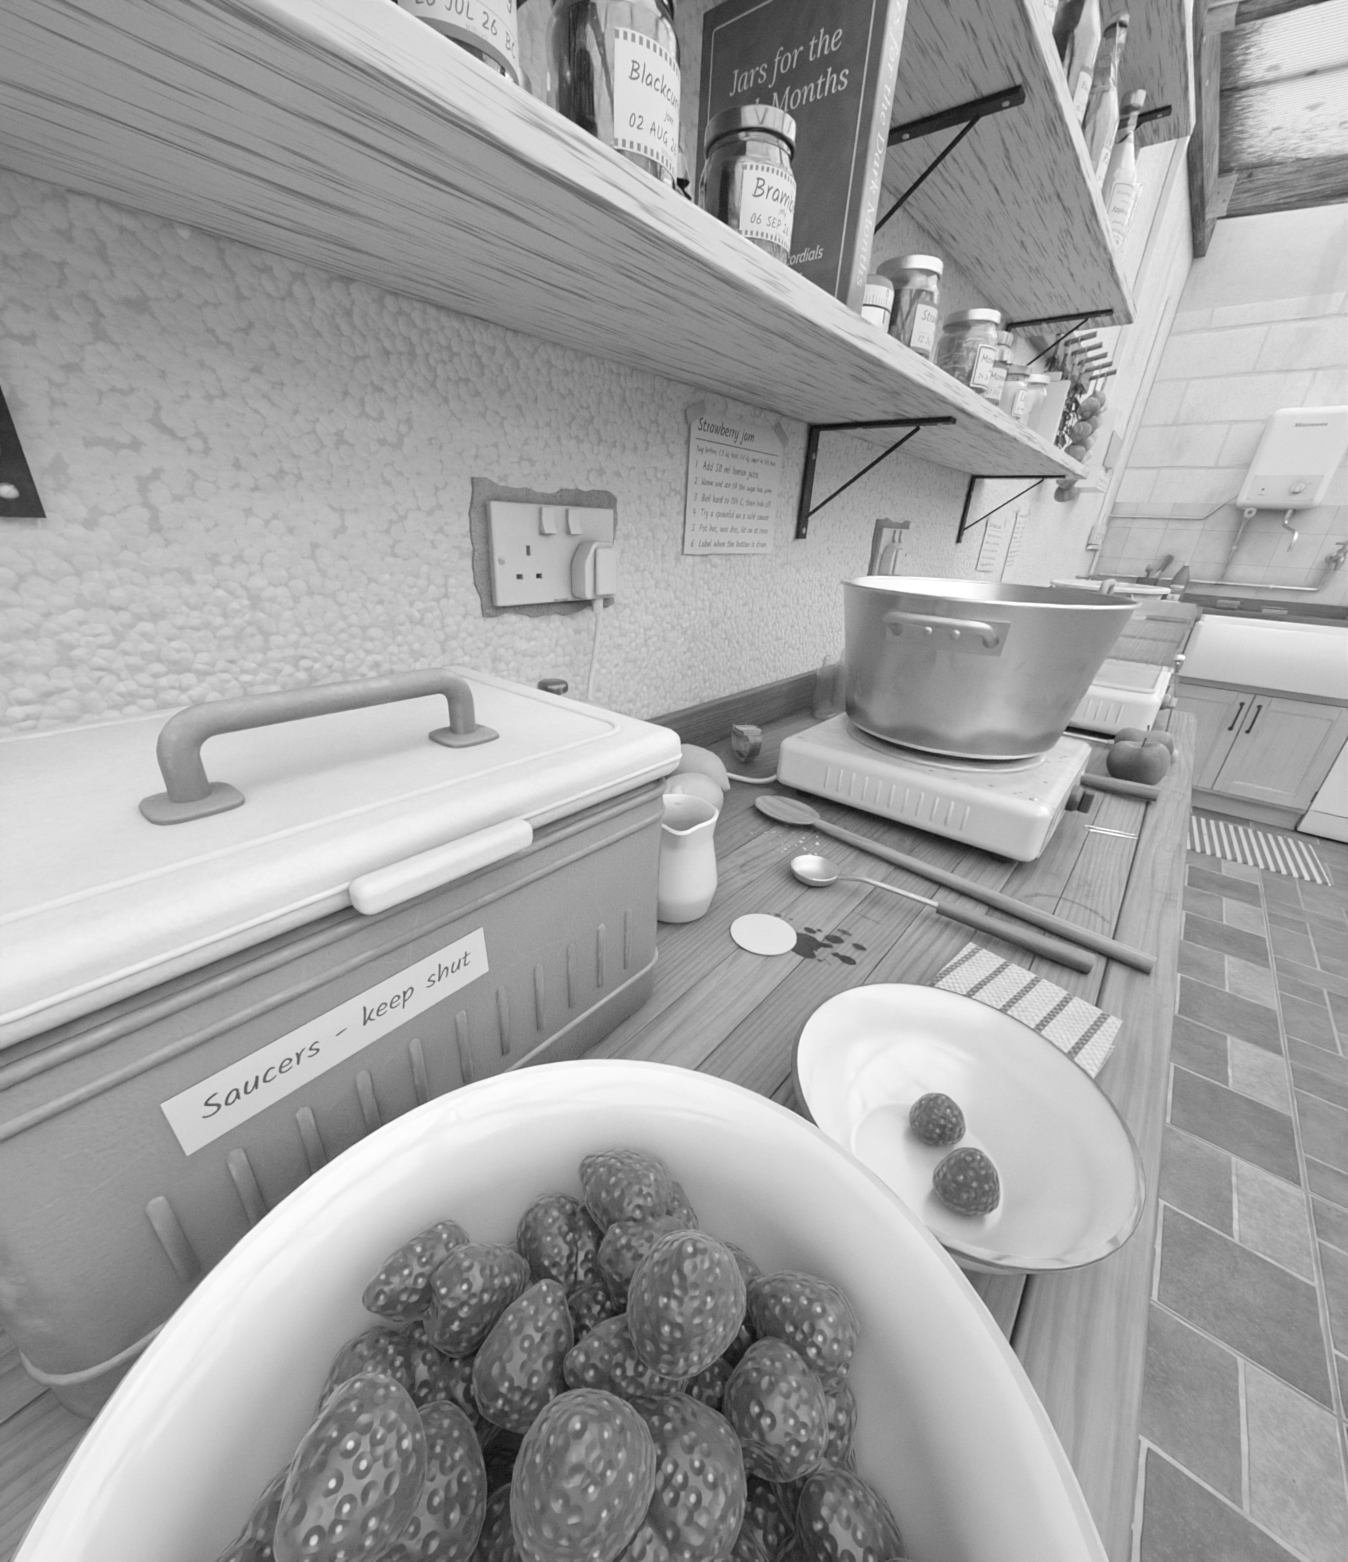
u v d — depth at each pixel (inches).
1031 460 43.23
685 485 27.16
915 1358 6.70
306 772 9.68
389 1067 9.33
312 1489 4.70
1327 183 89.16
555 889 11.04
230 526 15.13
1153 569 123.23
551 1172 8.94
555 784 10.17
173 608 14.76
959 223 34.94
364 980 8.51
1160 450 122.03
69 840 7.46
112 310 12.55
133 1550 5.13
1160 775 29.46
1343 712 100.64
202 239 13.23
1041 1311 9.47
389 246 13.30
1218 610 117.94
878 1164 11.39
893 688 23.25
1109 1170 9.88
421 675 10.35
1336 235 101.09
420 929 8.93
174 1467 5.58
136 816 8.09
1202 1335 38.89
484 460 19.65
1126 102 39.66
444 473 18.79
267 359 14.69
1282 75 74.57
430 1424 5.85
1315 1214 46.31
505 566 20.89
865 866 21.87
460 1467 5.64
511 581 21.25
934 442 37.17
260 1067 7.70
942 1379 6.38
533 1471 4.81
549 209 11.37
